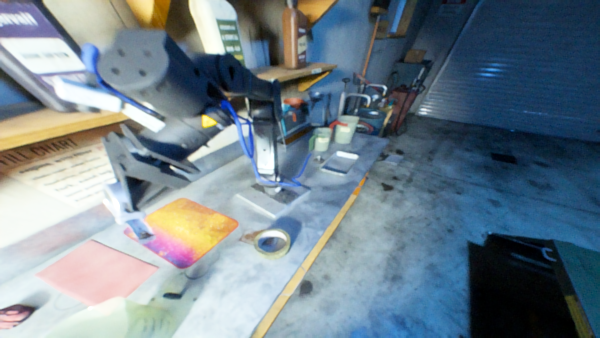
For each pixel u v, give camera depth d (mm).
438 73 3246
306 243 573
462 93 3324
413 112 3966
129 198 224
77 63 297
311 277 1268
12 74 267
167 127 221
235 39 493
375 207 1797
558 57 2590
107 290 453
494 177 2242
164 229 595
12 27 242
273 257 505
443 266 1357
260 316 424
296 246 564
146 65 154
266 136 521
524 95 3004
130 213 255
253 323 413
